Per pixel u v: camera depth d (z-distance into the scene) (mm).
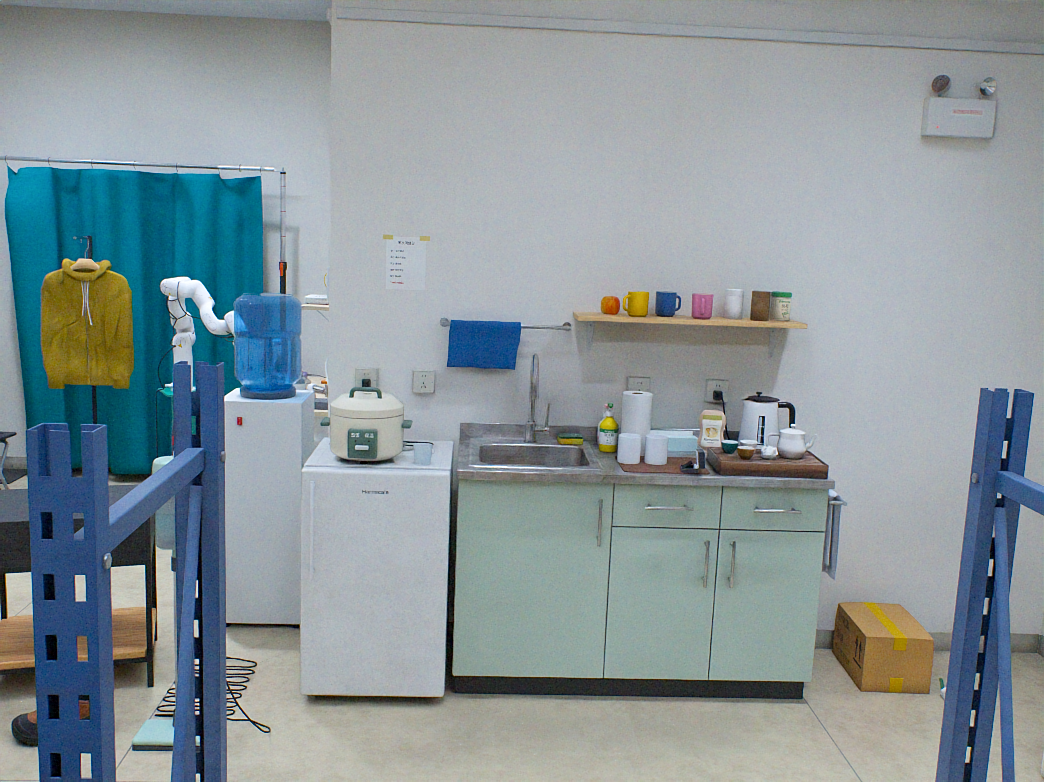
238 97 6181
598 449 3804
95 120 6164
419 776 3057
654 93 3754
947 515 4080
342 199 3764
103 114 6161
